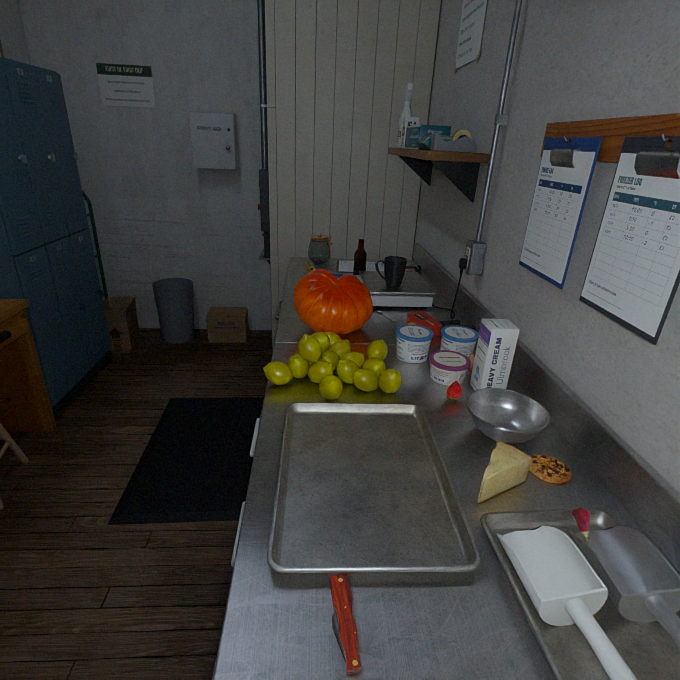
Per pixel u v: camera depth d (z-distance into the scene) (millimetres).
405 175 2409
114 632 1450
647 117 770
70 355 2588
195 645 1424
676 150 690
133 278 3540
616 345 874
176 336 3443
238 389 2883
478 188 1606
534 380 1144
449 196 1940
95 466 2163
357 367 1170
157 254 3473
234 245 3480
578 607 568
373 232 2527
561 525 766
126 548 1745
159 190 3279
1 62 1969
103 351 2992
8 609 1504
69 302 2558
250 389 2890
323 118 2269
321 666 547
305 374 1186
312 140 2308
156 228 3391
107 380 2914
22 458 2135
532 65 1225
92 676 1331
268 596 627
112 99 3018
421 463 900
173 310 3343
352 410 1056
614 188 830
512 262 1328
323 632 585
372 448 938
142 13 2834
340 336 1479
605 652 515
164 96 3032
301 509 774
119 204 3303
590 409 937
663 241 713
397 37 2144
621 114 870
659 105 775
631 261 783
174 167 3221
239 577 652
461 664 556
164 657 1388
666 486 728
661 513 729
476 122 1636
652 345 783
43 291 2306
